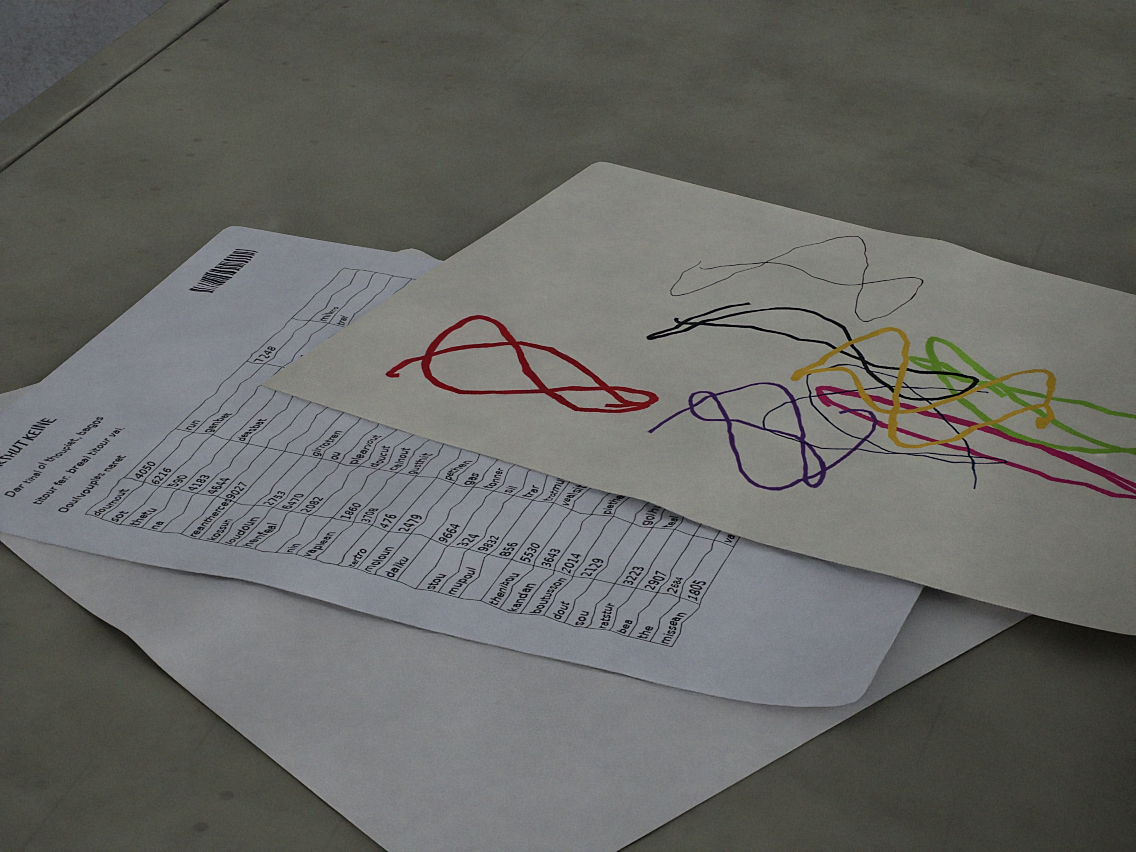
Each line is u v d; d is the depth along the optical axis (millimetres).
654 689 670
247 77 1040
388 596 705
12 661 682
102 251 900
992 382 813
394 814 625
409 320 850
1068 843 616
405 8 1108
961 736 653
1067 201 935
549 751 647
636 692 669
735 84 1033
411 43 1073
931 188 945
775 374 814
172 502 751
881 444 779
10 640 691
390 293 868
